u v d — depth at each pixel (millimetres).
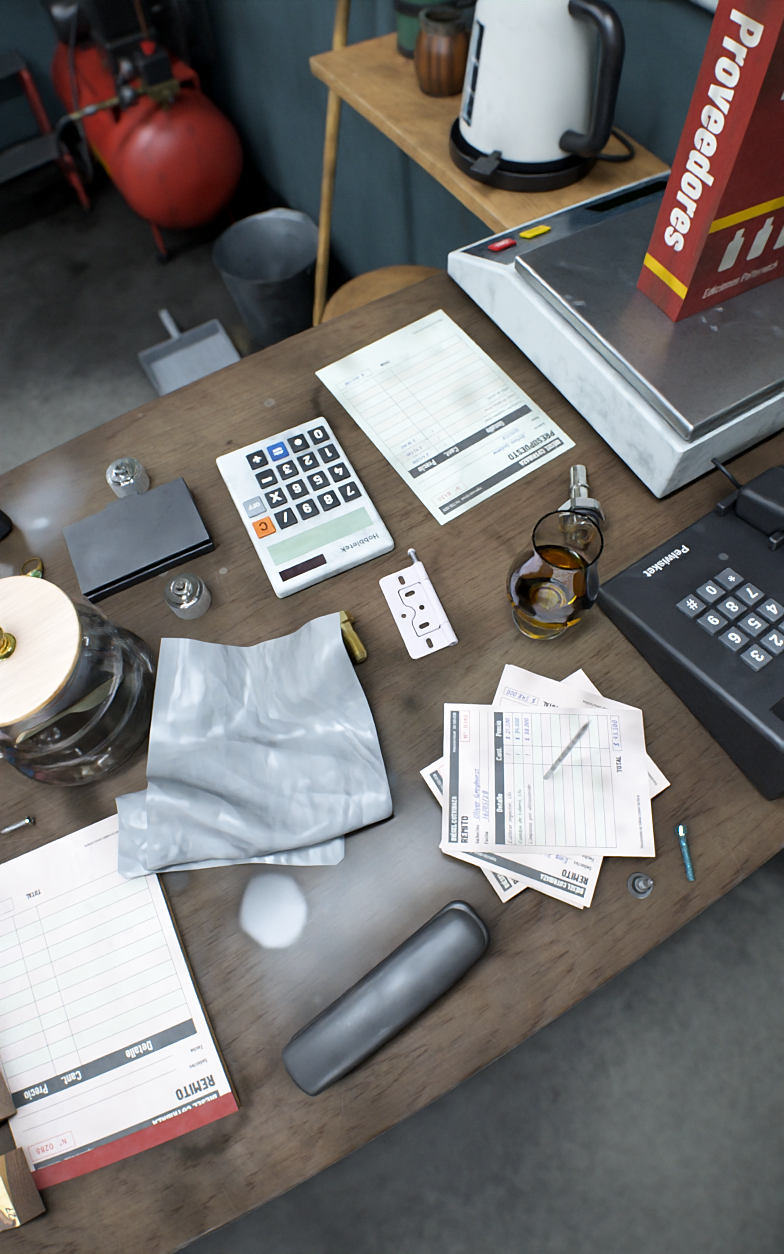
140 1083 405
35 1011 422
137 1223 375
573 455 608
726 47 375
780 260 548
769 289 564
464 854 447
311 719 498
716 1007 1238
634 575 532
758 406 534
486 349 663
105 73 1759
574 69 665
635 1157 1134
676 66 705
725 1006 1237
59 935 443
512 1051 1218
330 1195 1120
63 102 2065
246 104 1914
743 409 521
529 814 455
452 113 846
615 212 657
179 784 452
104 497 599
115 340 1989
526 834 449
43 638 410
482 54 672
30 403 1896
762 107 386
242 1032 424
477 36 665
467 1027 424
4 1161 365
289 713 494
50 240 2213
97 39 1652
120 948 440
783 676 456
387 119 842
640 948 441
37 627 413
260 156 2042
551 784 463
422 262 1492
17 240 2223
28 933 443
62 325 2027
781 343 537
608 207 673
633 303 556
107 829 473
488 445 613
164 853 441
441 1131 1164
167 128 1682
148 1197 382
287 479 586
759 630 478
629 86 777
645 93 763
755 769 467
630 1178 1120
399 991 383
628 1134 1152
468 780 465
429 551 570
